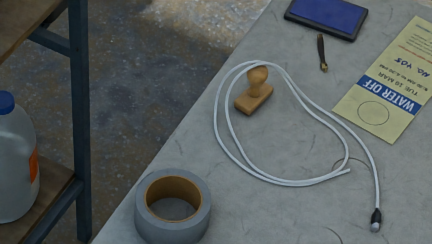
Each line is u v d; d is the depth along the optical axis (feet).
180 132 4.795
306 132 4.860
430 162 4.800
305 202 4.584
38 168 6.338
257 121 4.880
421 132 4.920
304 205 4.573
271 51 5.201
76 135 6.328
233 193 4.584
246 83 5.039
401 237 4.501
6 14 4.940
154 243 4.343
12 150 5.876
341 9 5.394
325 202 4.594
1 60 4.774
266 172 4.679
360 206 4.595
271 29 5.308
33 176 6.236
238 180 4.635
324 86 5.069
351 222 4.532
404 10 5.491
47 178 6.573
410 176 4.734
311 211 4.554
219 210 4.516
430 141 4.887
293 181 4.637
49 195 6.486
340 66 5.171
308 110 4.923
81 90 5.981
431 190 4.690
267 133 4.835
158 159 4.677
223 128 4.833
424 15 5.478
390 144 4.853
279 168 4.701
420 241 4.495
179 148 4.730
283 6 5.432
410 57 5.244
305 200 4.592
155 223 4.252
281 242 4.430
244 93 4.917
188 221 4.272
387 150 4.827
